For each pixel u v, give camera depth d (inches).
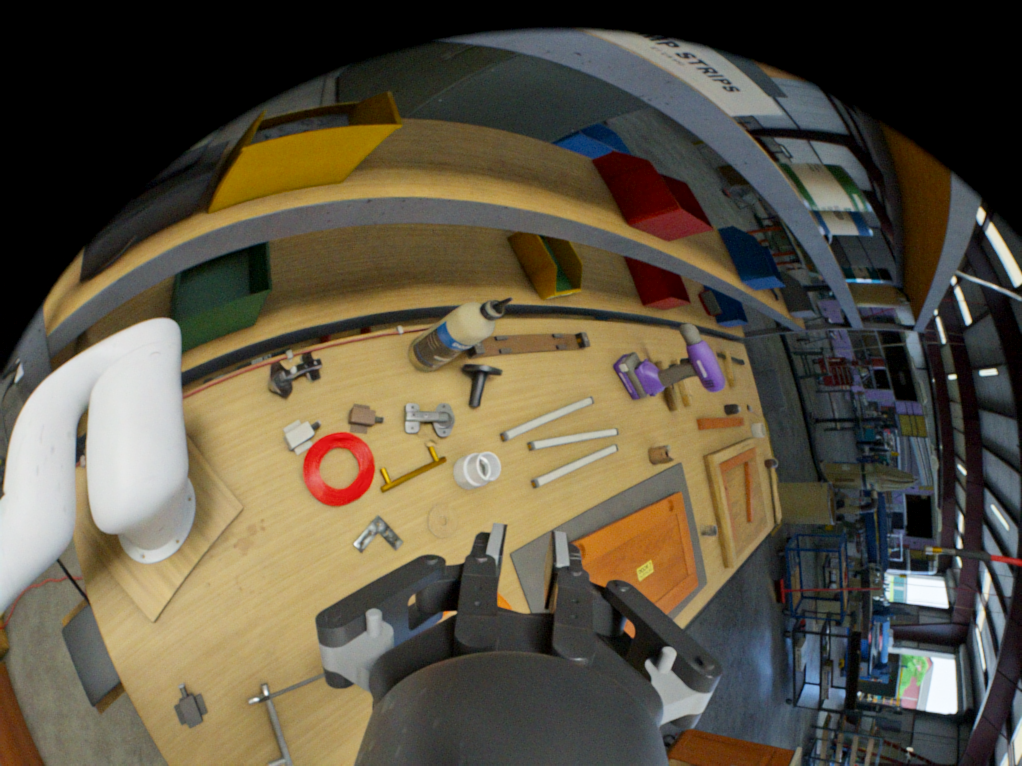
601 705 3.29
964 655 423.80
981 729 255.83
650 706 4.84
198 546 16.53
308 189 5.84
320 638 4.89
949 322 236.75
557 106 22.99
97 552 11.75
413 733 2.94
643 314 40.06
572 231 16.24
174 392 6.94
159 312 9.53
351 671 5.00
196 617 17.39
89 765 28.32
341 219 8.56
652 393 39.13
